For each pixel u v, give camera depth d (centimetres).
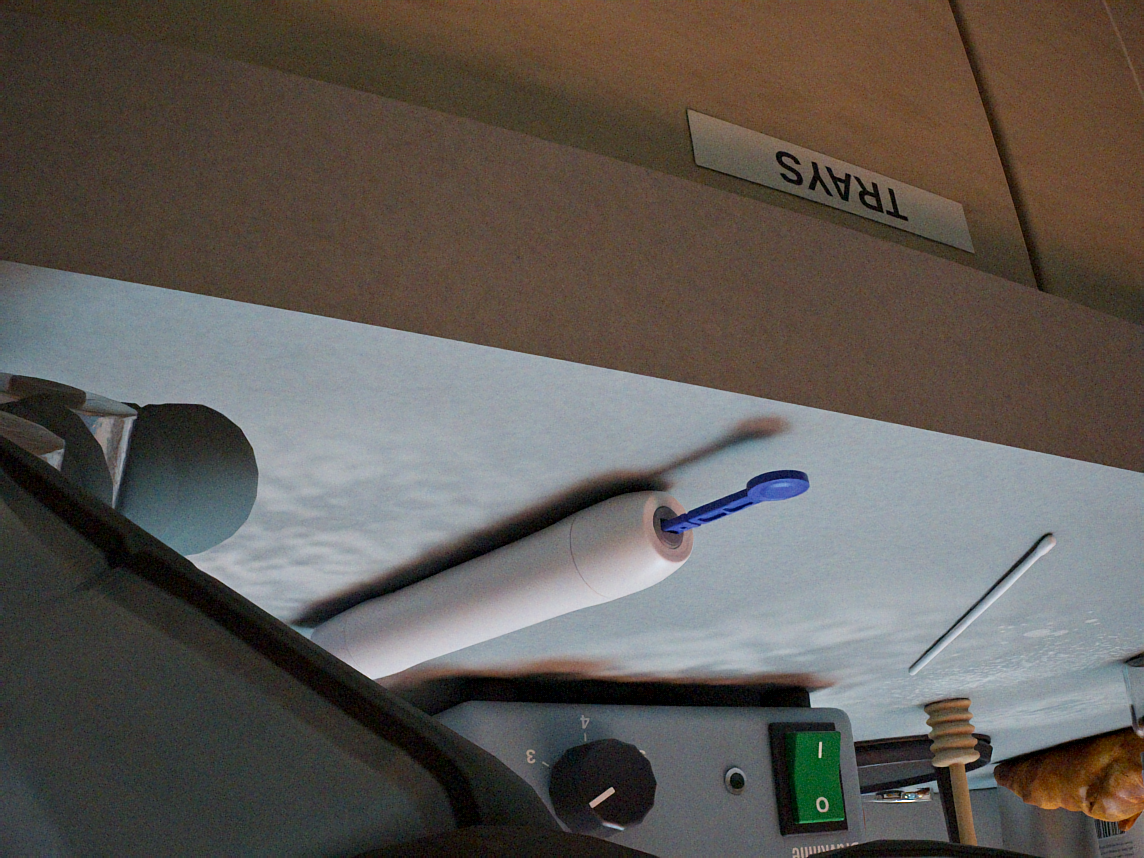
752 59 23.9
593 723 35.4
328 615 28.0
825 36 25.7
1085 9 34.4
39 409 7.0
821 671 38.9
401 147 16.7
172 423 9.3
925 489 22.8
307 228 15.4
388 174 16.4
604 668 35.5
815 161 23.5
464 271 16.4
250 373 16.2
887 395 19.8
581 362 16.7
